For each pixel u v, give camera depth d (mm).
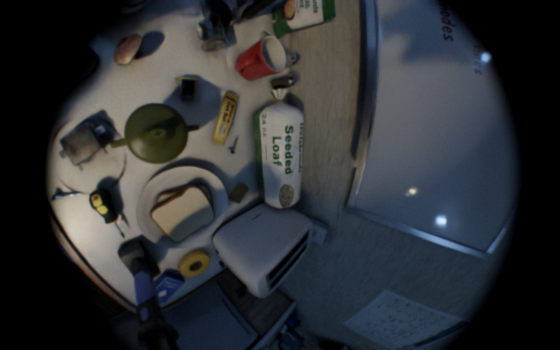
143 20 89
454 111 153
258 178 384
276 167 319
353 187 345
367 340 447
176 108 194
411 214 260
